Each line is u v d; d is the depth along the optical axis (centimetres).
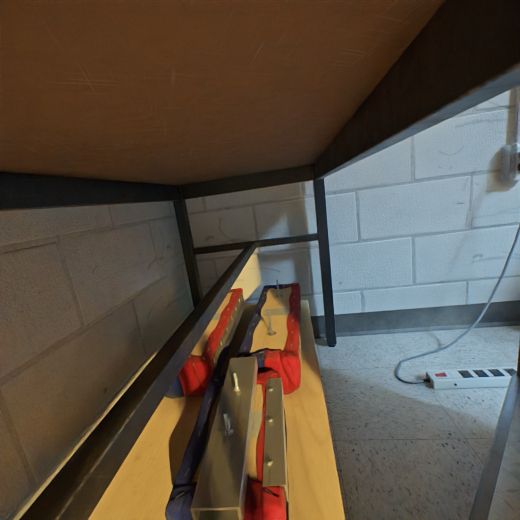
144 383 27.9
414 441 70.8
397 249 113.9
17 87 18.7
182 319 116.6
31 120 24.6
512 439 49.9
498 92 15.1
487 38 12.9
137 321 84.7
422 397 84.5
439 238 110.9
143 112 26.6
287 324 73.3
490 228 108.0
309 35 17.5
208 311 46.0
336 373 100.9
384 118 27.0
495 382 83.5
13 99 20.3
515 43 11.5
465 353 101.8
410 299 118.2
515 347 101.2
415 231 111.4
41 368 52.4
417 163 105.4
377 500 58.9
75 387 59.6
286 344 63.8
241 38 16.8
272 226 117.6
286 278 122.4
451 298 116.0
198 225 121.3
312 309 124.5
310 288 122.4
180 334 37.6
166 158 51.2
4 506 43.9
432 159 104.5
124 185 73.6
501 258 110.0
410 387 89.1
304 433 50.3
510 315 114.6
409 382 89.9
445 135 102.1
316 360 71.3
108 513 41.4
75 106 23.0
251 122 35.5
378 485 61.8
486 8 12.8
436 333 117.0
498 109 98.4
